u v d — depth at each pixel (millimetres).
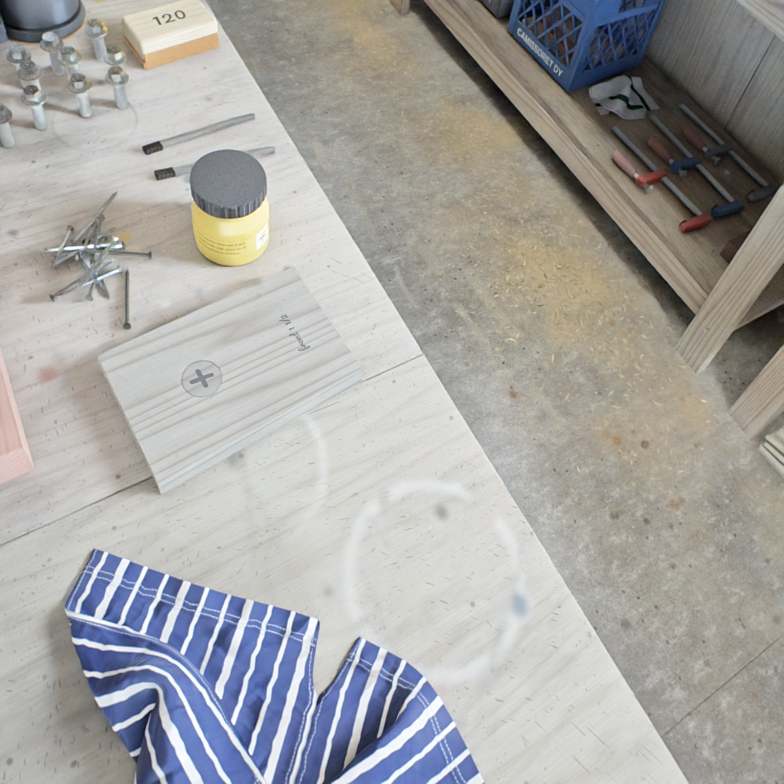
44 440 619
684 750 1358
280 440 651
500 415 1717
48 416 632
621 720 558
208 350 670
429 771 517
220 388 649
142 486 609
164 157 831
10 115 781
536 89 2157
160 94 891
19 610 542
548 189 2197
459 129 2299
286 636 556
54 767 490
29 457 597
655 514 1628
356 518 620
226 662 539
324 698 535
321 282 760
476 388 1751
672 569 1559
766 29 2010
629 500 1638
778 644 1499
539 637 585
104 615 546
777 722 1410
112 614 547
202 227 723
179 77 915
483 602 595
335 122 2232
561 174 2246
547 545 1549
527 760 533
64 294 682
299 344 688
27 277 711
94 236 752
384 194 2084
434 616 583
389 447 662
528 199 2159
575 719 554
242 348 677
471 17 2328
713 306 1754
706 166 2063
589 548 1559
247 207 705
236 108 897
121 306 708
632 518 1614
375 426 673
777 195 1516
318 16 2536
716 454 1742
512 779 525
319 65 2383
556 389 1783
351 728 527
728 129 2211
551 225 2110
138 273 733
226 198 699
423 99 2359
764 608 1539
